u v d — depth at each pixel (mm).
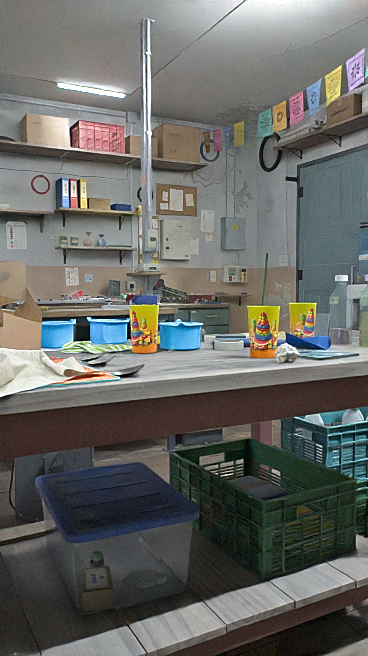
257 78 4373
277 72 4254
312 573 1406
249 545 1418
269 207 5741
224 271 5741
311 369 1215
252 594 1311
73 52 3869
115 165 5166
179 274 5550
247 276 5935
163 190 5402
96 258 5135
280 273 5621
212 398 1156
